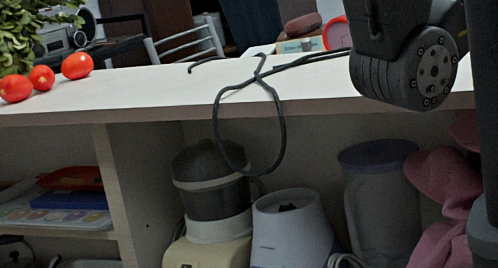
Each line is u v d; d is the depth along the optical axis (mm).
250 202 1541
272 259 1353
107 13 3372
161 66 1617
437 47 836
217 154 1483
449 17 862
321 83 1185
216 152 1490
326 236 1372
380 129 1409
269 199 1443
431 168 1193
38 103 1459
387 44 816
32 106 1440
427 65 832
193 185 1437
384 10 794
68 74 1629
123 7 3322
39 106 1427
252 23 3188
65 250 1904
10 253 1880
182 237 1527
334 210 1508
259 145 1543
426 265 1164
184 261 1450
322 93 1120
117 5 3334
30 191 1791
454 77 867
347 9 836
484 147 579
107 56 2693
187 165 1556
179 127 1610
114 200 1461
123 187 1450
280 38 2278
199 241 1476
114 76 1602
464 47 890
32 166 1867
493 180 579
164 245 1555
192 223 1479
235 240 1464
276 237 1348
